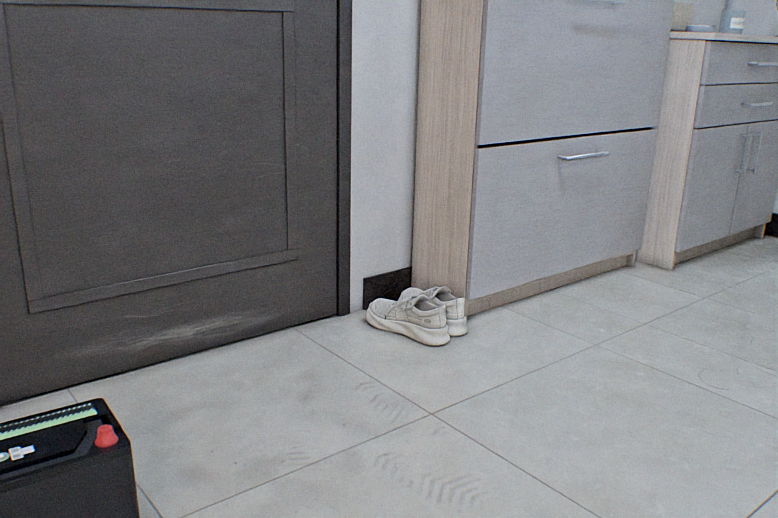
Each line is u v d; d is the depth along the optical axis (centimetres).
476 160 185.4
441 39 187.0
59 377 155.3
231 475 128.7
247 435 141.6
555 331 195.4
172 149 158.3
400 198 205.8
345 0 175.6
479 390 162.0
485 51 176.1
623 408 155.3
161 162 157.4
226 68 161.3
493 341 188.1
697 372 172.9
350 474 129.9
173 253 165.1
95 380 161.8
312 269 192.3
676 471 132.7
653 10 217.3
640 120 228.5
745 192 268.2
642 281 237.4
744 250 275.9
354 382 164.3
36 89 137.2
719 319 206.3
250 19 161.8
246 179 172.2
